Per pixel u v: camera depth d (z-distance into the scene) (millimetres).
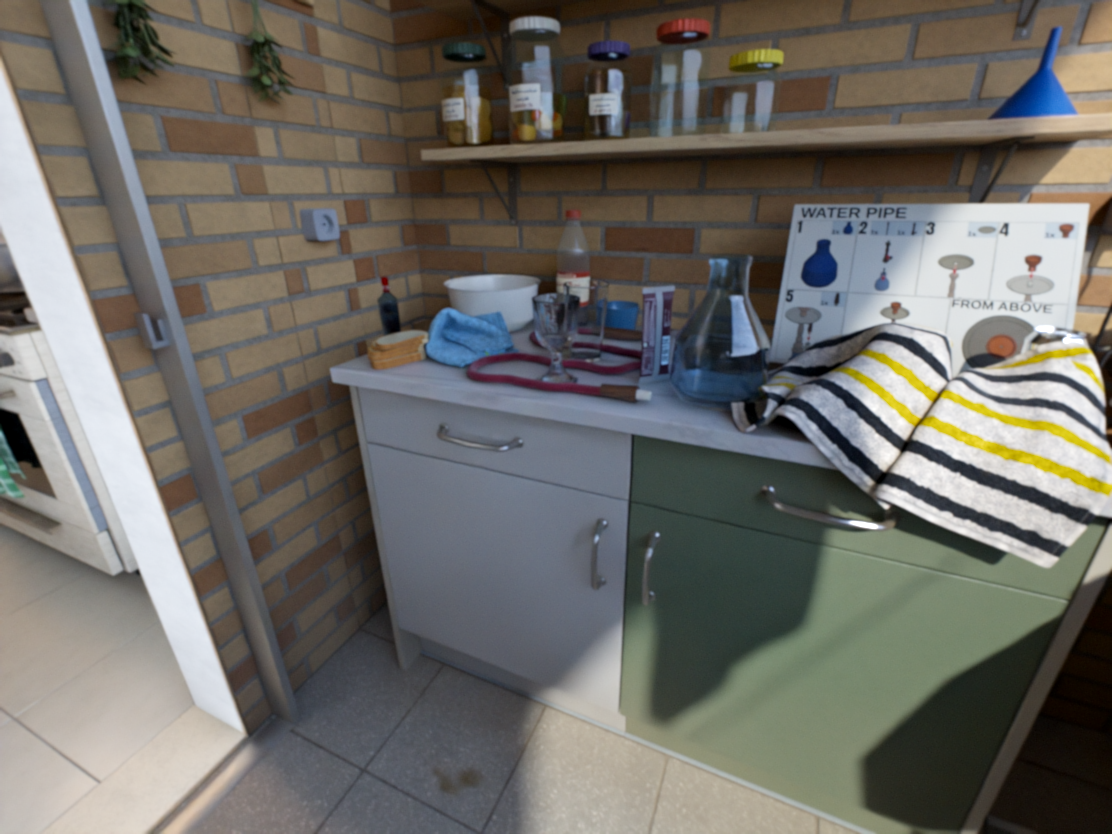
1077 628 659
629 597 949
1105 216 876
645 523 875
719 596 867
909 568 720
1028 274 817
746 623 864
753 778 1071
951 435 621
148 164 846
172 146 874
